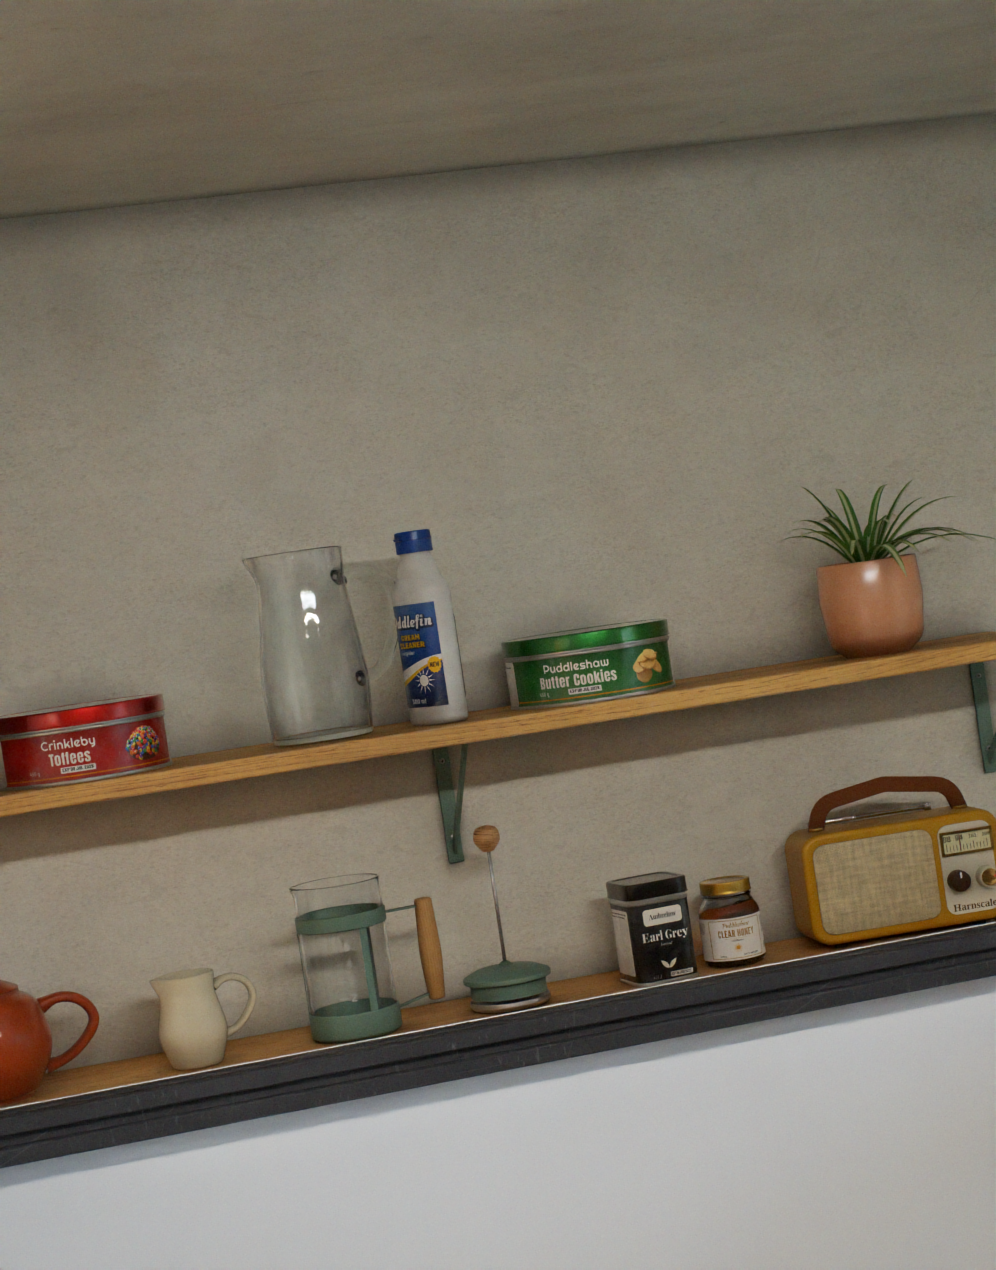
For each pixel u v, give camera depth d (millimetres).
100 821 2770
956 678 2995
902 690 2979
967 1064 2226
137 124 2341
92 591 2770
